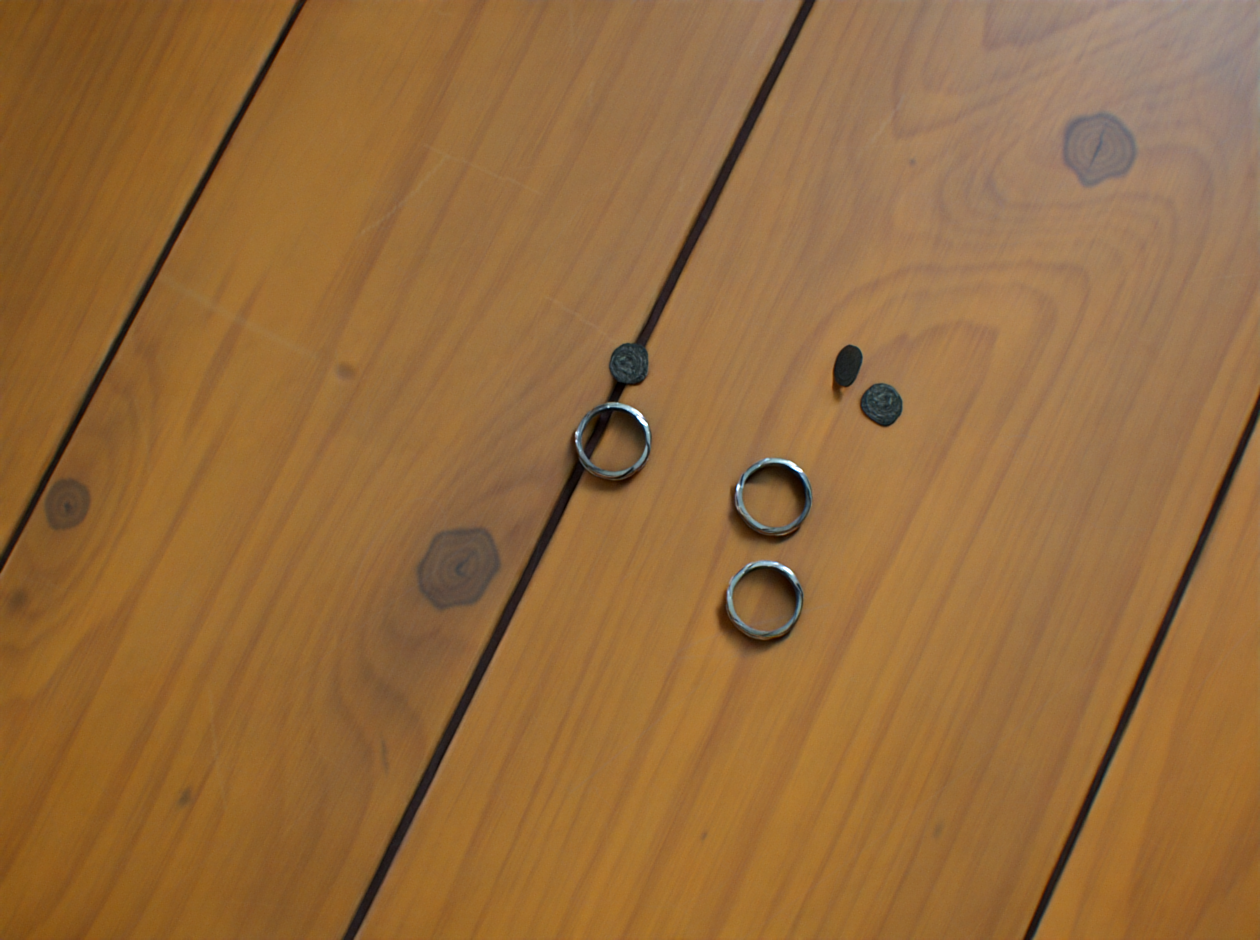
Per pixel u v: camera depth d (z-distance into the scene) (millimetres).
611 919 725
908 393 758
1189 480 754
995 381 759
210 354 757
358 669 738
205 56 777
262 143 771
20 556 744
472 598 743
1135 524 751
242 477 750
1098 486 753
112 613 740
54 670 737
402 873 726
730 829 730
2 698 735
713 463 753
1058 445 756
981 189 772
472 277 763
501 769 733
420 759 733
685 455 753
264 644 739
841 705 738
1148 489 753
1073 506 752
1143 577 748
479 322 761
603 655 740
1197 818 733
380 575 744
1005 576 747
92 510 747
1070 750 737
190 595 742
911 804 733
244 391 755
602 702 738
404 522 748
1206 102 779
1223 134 777
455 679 738
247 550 745
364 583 744
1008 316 764
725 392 757
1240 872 730
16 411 753
